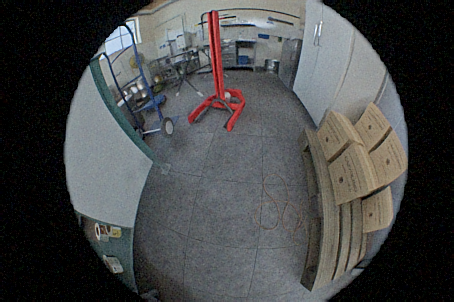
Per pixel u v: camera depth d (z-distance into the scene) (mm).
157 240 390
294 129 905
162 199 561
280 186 614
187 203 561
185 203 560
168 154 770
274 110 1077
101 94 112
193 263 341
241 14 1000
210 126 935
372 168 220
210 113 1055
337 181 406
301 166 686
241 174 671
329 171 493
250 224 495
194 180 649
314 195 491
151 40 1168
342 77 344
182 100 1310
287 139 833
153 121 1073
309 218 470
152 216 482
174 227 465
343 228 276
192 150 786
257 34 1512
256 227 483
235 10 885
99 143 159
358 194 230
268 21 1092
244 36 1613
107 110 171
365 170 225
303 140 718
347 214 316
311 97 826
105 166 193
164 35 1263
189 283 237
